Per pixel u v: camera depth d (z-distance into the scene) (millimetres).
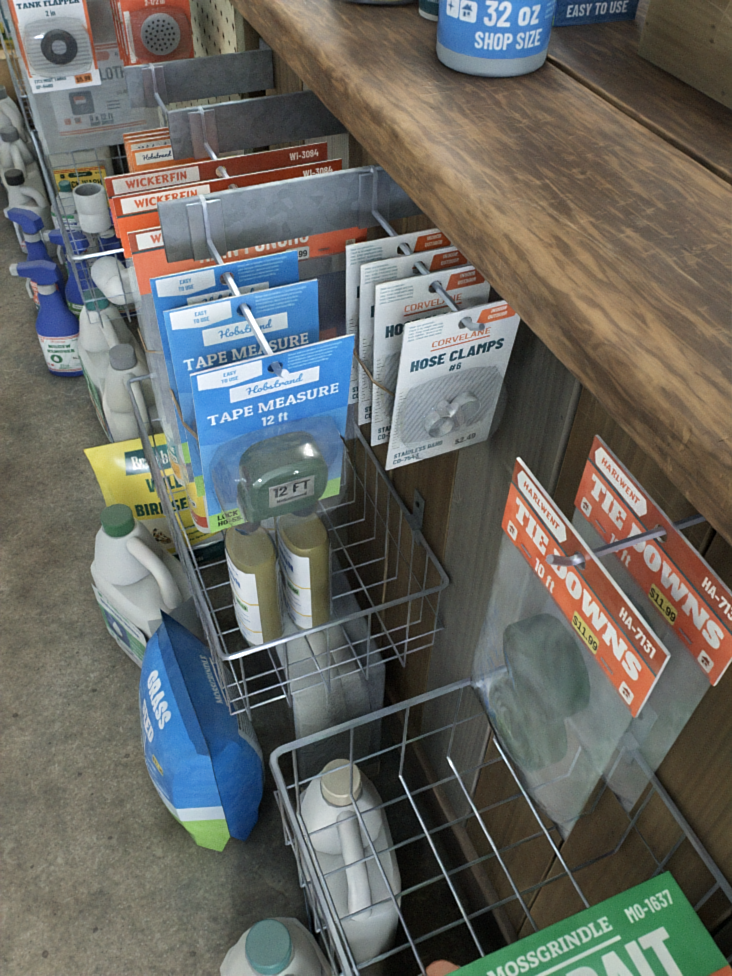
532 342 594
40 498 1605
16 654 1367
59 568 1490
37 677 1338
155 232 652
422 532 930
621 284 420
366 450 1012
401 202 626
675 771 570
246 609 913
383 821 1000
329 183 592
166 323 518
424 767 1150
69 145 1328
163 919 1094
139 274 670
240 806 1119
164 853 1152
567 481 604
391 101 571
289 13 694
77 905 1105
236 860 1147
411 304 557
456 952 1073
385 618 1175
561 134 539
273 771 588
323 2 713
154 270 673
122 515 1192
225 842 1148
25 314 2019
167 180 726
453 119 553
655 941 509
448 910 1107
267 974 814
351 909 918
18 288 2095
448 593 899
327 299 753
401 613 1093
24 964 1056
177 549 1000
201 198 562
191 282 549
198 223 571
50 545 1526
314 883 536
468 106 567
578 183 493
